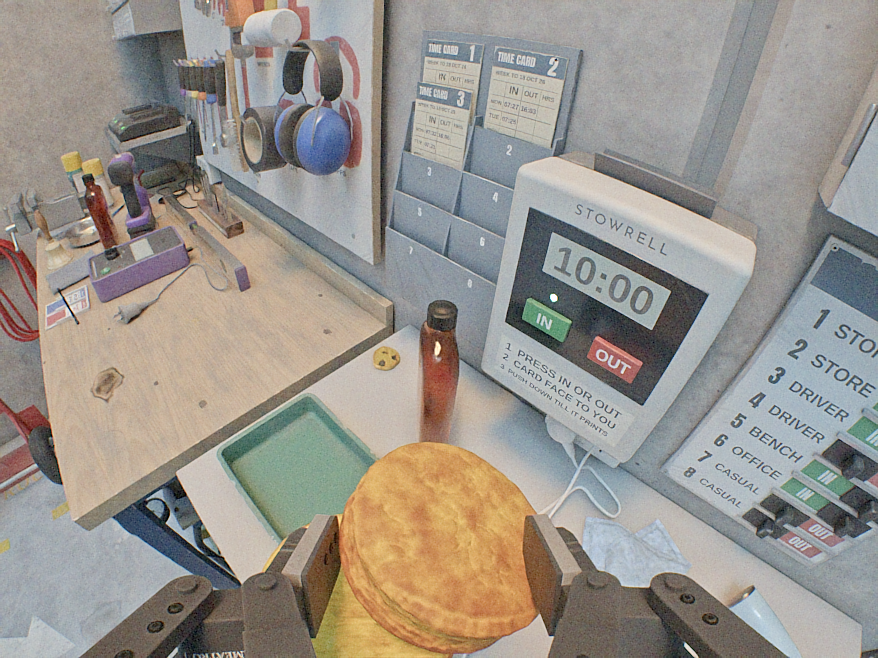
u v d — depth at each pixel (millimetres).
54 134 972
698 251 225
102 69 991
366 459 472
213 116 777
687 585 72
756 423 334
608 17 276
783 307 284
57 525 1028
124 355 603
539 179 285
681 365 267
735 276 213
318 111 451
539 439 539
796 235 254
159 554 1053
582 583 79
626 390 312
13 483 1080
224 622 67
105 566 973
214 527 394
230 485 439
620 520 444
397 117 505
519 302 353
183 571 1030
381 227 642
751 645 50
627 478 492
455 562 107
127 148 895
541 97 348
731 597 356
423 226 500
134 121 923
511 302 360
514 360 393
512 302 359
